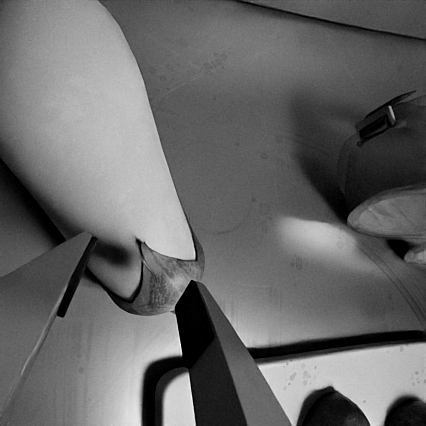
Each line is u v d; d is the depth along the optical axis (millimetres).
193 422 163
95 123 94
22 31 81
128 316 169
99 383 168
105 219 110
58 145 98
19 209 157
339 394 175
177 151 168
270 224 180
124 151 100
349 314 195
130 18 159
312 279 188
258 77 174
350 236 192
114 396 170
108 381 169
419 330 209
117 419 171
